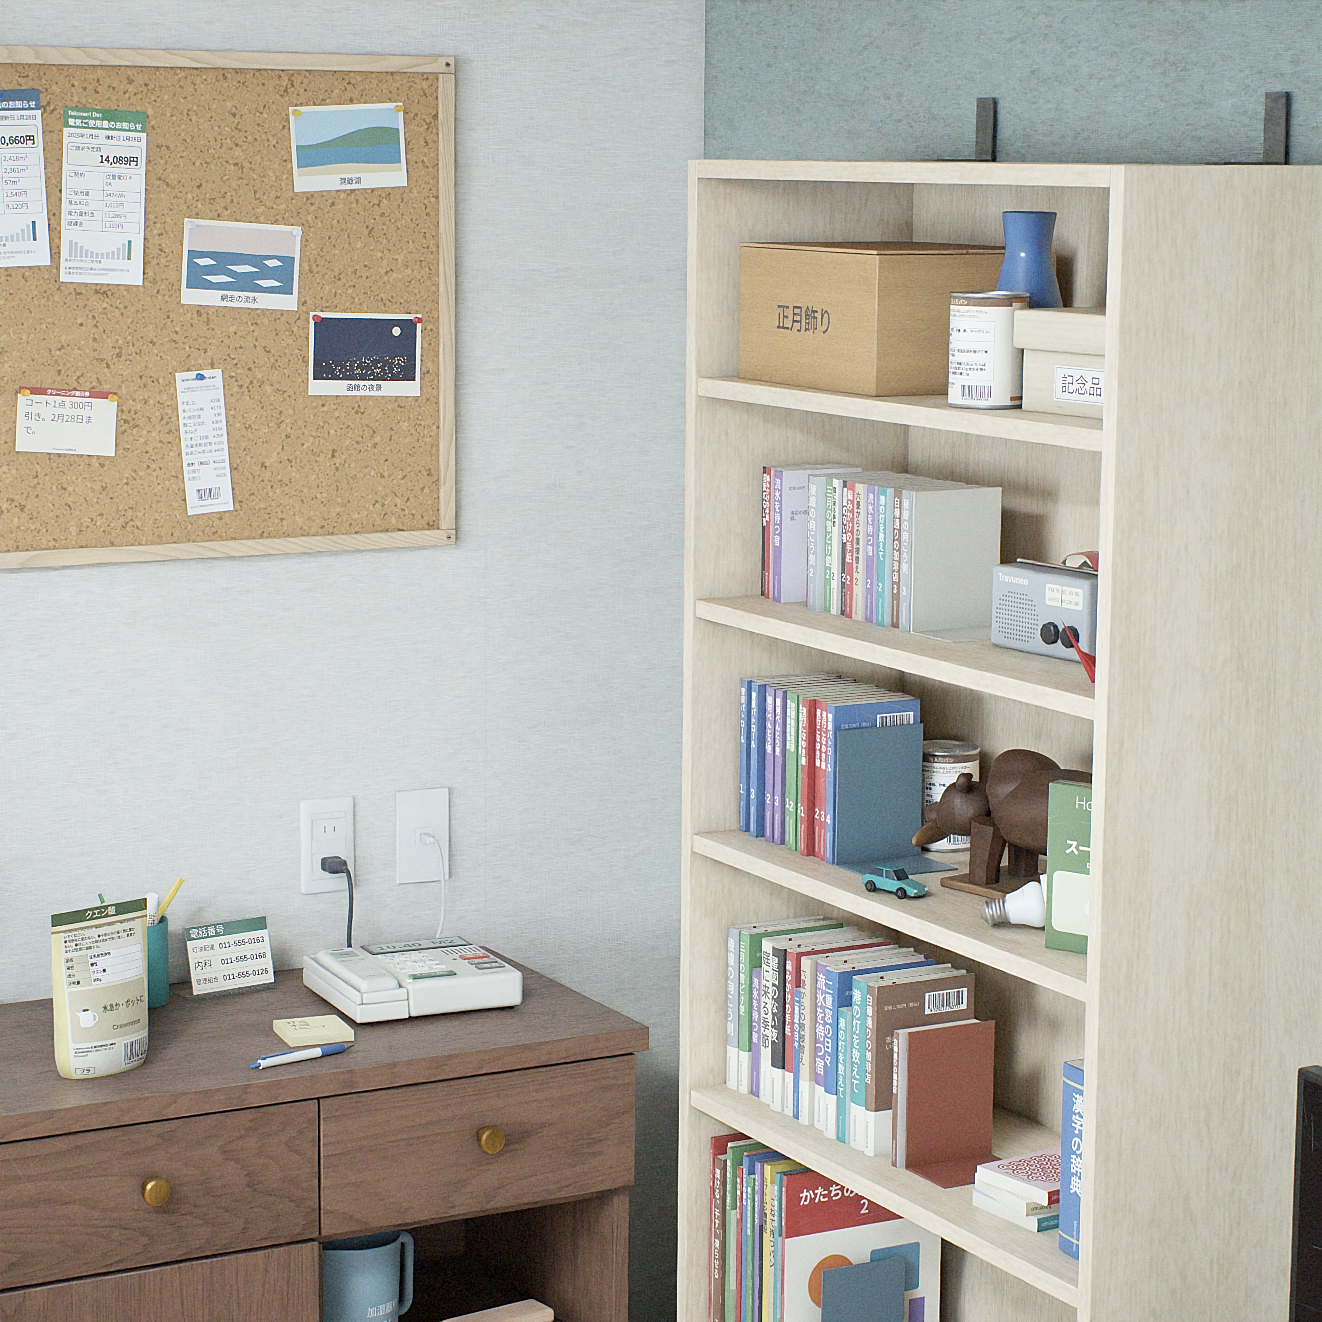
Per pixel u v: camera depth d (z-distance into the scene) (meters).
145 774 3.963
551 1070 3.776
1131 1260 3.126
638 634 4.266
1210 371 3.025
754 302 3.607
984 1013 3.745
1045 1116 3.652
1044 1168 3.354
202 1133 3.575
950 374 3.260
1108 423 2.990
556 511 4.183
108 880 3.960
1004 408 3.236
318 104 3.938
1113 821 3.043
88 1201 3.522
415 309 4.037
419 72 3.991
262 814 4.045
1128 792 3.047
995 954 3.216
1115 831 3.046
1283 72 3.209
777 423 3.717
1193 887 3.100
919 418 3.271
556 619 4.205
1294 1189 2.887
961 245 3.576
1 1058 3.671
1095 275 3.467
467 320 4.086
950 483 3.536
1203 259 3.003
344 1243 3.888
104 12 3.809
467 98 4.044
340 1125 3.655
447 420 4.072
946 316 3.415
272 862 4.060
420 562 4.101
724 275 3.657
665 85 4.174
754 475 3.712
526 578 4.176
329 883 4.094
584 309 4.162
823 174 3.391
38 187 3.786
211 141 3.880
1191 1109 3.136
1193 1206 3.154
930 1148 3.504
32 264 3.794
